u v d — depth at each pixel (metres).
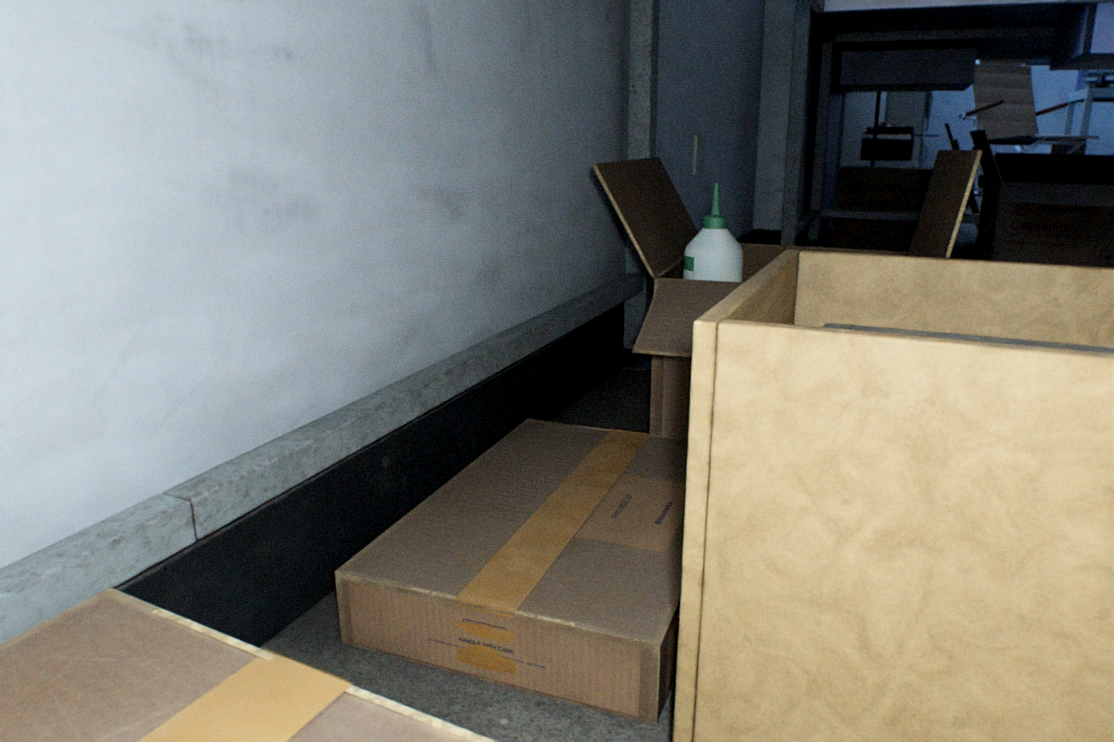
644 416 1.147
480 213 0.894
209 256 0.544
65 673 0.312
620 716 0.543
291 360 0.633
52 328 0.443
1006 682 0.366
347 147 0.668
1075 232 2.248
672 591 0.577
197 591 0.550
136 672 0.314
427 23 0.755
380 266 0.731
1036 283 0.567
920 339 0.346
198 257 0.535
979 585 0.360
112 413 0.486
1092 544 0.335
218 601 0.570
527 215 1.008
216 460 0.570
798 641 0.406
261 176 0.581
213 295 0.551
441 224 0.820
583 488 0.753
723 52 1.936
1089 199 2.119
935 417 0.349
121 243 0.479
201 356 0.547
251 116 0.565
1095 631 0.344
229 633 0.583
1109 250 2.230
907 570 0.373
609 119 1.245
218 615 0.571
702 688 0.438
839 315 0.632
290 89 0.598
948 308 0.596
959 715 0.380
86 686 0.305
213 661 0.322
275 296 0.609
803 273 0.635
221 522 0.515
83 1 0.436
